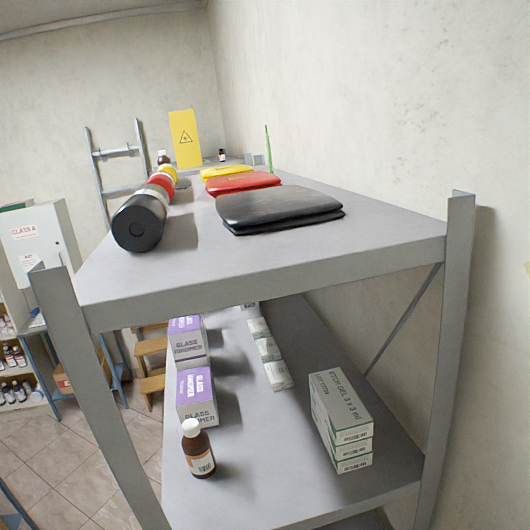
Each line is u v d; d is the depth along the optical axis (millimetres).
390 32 462
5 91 2179
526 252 327
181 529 474
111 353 2979
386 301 647
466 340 442
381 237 382
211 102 2530
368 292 717
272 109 1165
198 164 1755
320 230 434
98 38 2219
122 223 415
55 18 2035
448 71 377
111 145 2470
